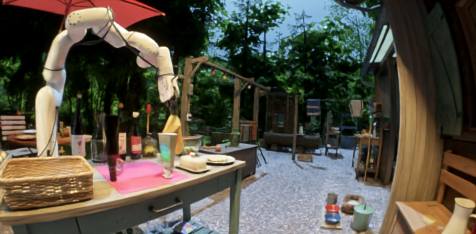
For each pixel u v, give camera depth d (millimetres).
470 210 199
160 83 723
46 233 184
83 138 577
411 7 866
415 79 926
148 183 542
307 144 5544
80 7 1364
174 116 726
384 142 2654
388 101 3355
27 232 130
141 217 463
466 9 327
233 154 2577
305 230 1396
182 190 631
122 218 403
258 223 1542
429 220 528
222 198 2119
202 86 14496
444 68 662
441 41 642
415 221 582
